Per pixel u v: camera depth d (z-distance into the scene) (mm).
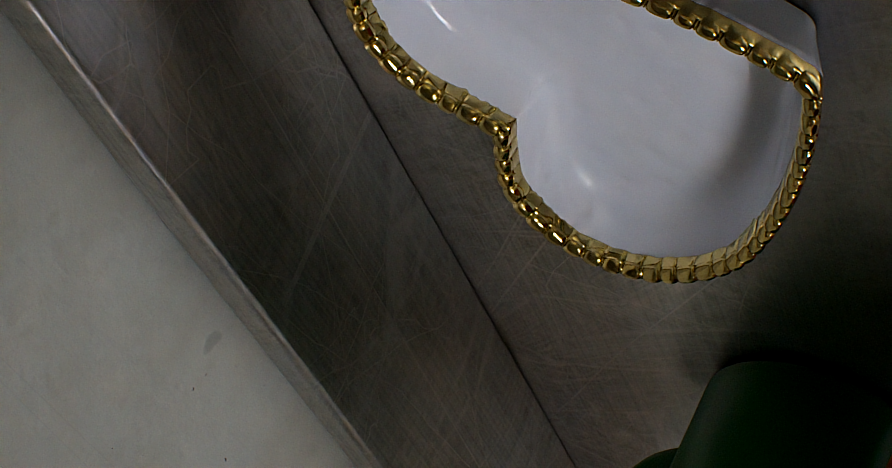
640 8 398
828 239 453
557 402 634
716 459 507
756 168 427
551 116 450
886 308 470
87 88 398
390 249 528
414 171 529
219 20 435
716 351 539
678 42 402
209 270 461
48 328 418
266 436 509
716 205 450
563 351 592
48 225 412
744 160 431
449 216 544
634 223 469
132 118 412
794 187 392
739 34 358
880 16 367
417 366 554
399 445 553
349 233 506
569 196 470
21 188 401
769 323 508
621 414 616
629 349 567
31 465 420
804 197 441
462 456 592
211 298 474
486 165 505
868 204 431
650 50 410
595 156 464
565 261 534
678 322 534
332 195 494
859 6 368
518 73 437
